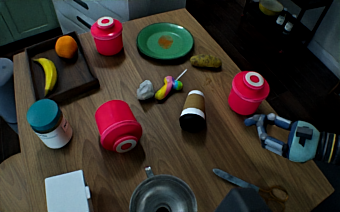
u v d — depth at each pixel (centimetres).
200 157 57.7
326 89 177.6
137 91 65.9
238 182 53.6
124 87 69.0
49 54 74.9
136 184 52.8
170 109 65.5
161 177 47.1
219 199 51.9
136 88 69.1
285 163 57.8
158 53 77.6
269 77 180.1
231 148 59.6
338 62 182.6
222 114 65.6
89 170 53.9
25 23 168.3
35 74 69.5
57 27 192.7
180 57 74.9
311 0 164.8
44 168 53.1
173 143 59.5
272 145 46.0
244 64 186.6
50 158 54.7
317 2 156.4
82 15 121.1
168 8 107.8
